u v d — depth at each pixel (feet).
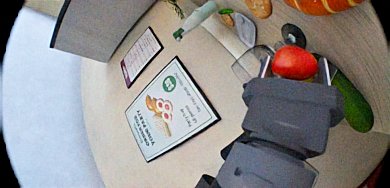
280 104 0.292
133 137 2.449
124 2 2.006
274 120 0.281
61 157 2.418
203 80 1.840
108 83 3.164
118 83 2.863
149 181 2.203
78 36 1.828
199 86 1.860
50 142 2.261
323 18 0.282
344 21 0.184
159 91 2.122
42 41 2.925
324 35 0.340
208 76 1.811
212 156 1.690
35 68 2.399
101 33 2.280
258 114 0.323
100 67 3.656
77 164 2.904
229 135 1.618
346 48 0.246
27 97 1.780
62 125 3.143
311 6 0.230
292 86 0.283
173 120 1.954
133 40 2.761
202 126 1.742
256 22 0.878
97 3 1.567
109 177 3.111
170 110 1.991
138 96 2.367
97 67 3.834
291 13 0.456
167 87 2.052
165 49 2.216
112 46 2.872
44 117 2.405
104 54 2.883
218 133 1.685
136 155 2.393
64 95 3.841
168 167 2.002
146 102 2.246
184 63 2.004
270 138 0.245
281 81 0.317
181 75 1.952
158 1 2.555
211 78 1.789
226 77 1.697
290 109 0.264
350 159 0.708
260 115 0.317
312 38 0.437
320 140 0.170
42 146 1.848
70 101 4.075
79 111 4.365
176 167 1.931
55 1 3.149
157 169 2.112
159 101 2.105
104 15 1.941
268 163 0.188
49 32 3.490
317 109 0.208
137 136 2.319
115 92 2.904
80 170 2.865
